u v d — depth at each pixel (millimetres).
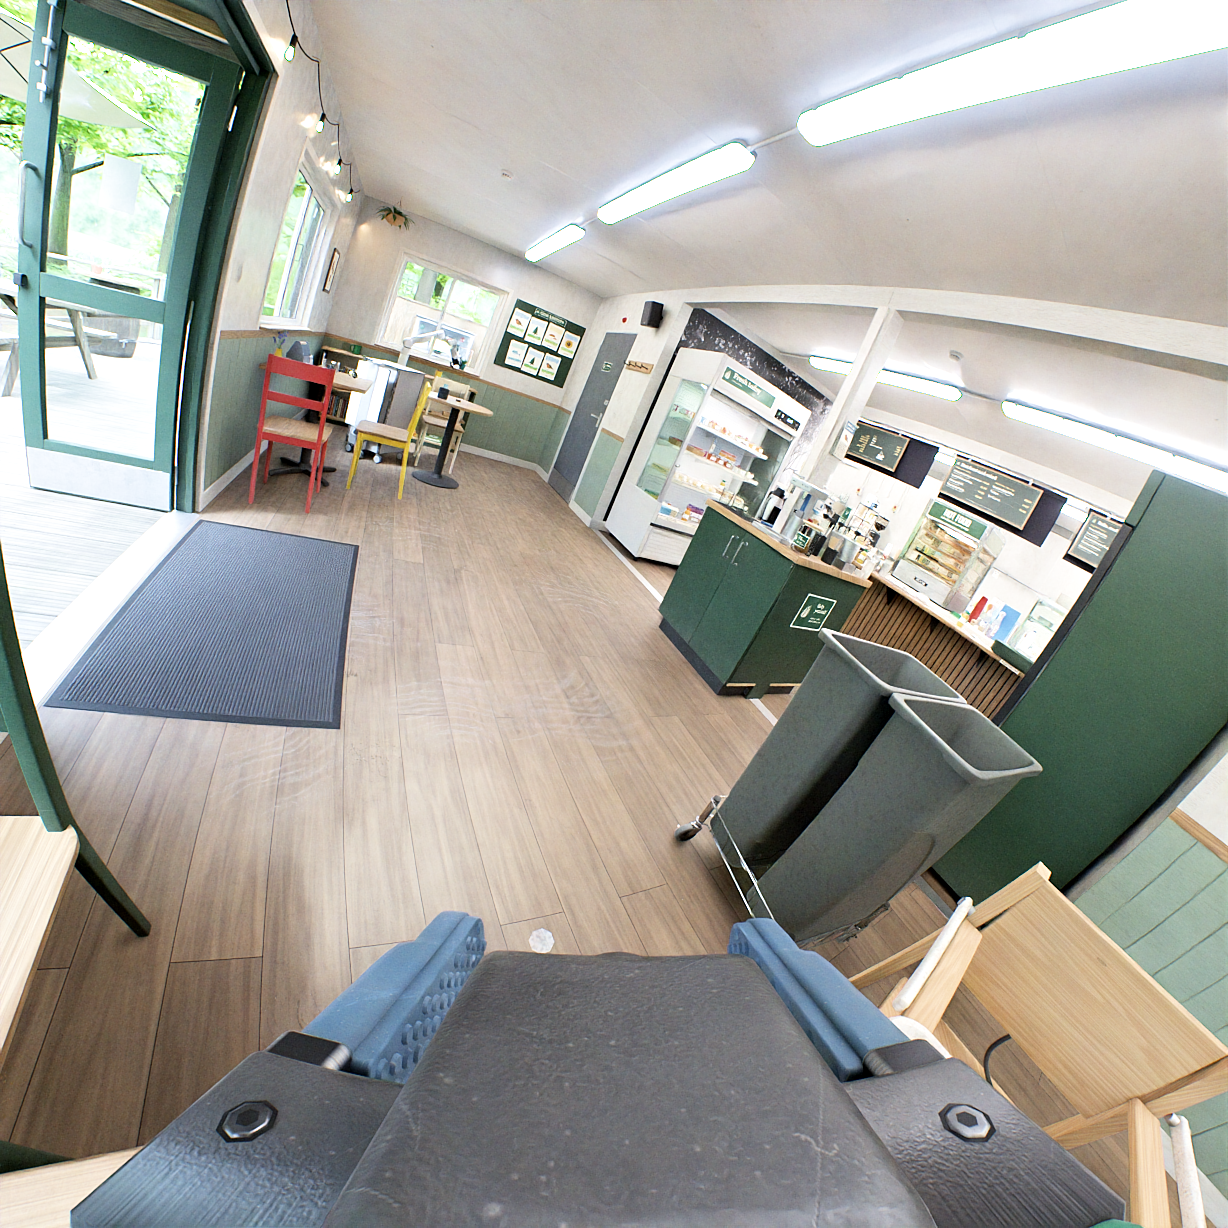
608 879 1190
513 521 3704
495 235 3835
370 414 3412
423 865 1002
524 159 2107
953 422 3489
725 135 1381
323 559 2010
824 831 985
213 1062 461
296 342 2451
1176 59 414
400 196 3275
